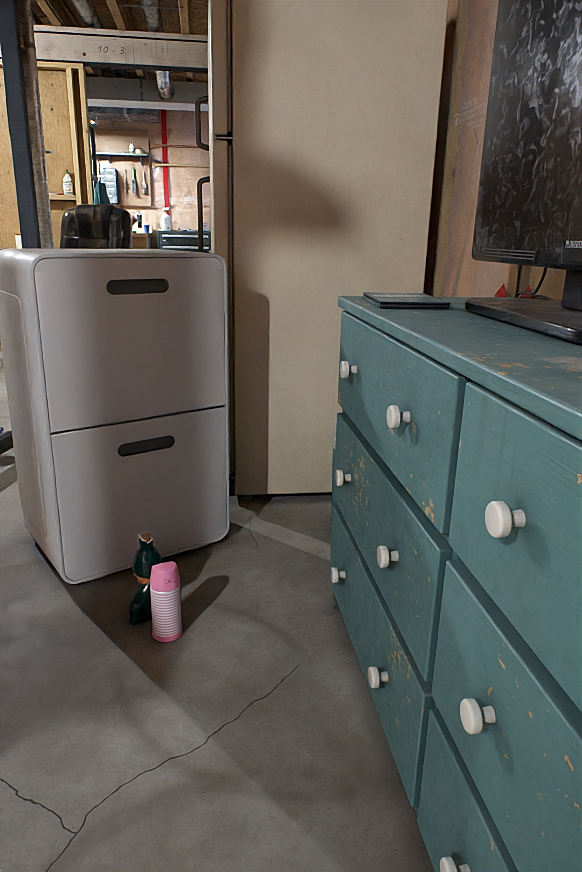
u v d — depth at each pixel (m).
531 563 0.585
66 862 0.958
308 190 1.939
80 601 1.631
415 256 2.045
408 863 0.968
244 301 2.019
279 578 1.759
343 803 1.068
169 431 1.732
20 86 2.833
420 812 0.916
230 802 1.065
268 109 1.854
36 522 1.774
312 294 2.040
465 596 0.738
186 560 1.845
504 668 0.644
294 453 2.205
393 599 1.029
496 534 0.591
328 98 1.866
